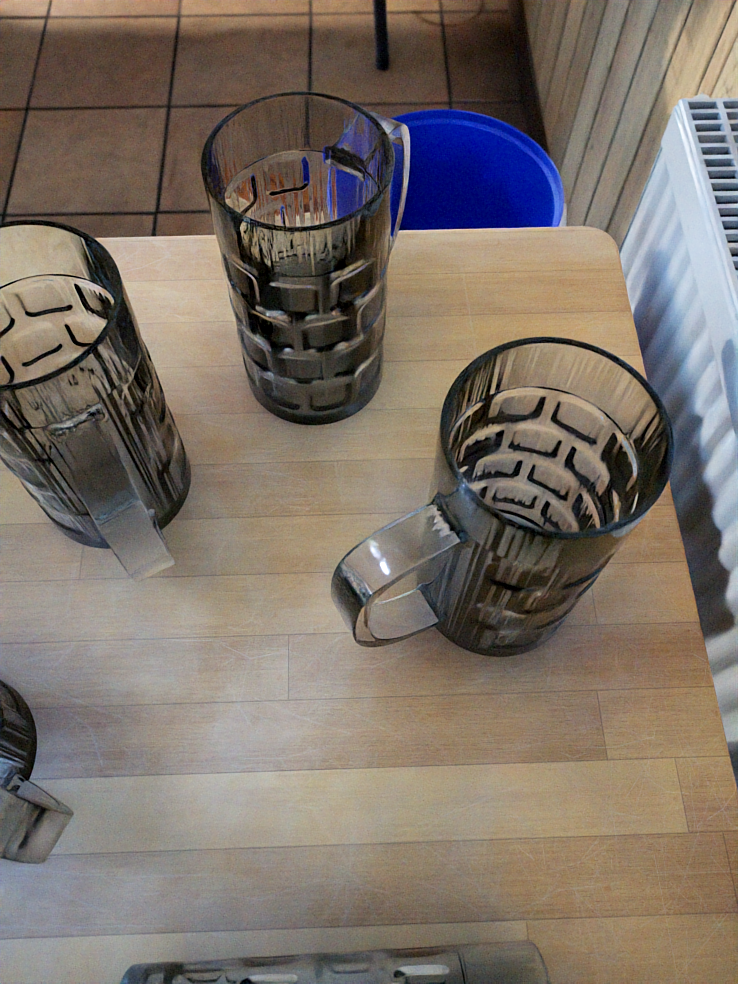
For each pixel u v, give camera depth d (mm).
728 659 664
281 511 561
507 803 479
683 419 738
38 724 499
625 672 513
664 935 450
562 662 515
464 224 947
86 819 475
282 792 482
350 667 514
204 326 629
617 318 632
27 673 512
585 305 638
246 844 470
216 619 528
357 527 556
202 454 580
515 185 865
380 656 517
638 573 541
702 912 455
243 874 463
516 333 626
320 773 486
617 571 542
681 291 737
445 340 623
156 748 493
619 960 444
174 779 485
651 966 443
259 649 519
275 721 500
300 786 483
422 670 513
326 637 522
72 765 488
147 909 455
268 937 449
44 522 557
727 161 710
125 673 512
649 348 818
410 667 514
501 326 629
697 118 737
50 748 493
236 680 511
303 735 496
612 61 1228
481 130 844
